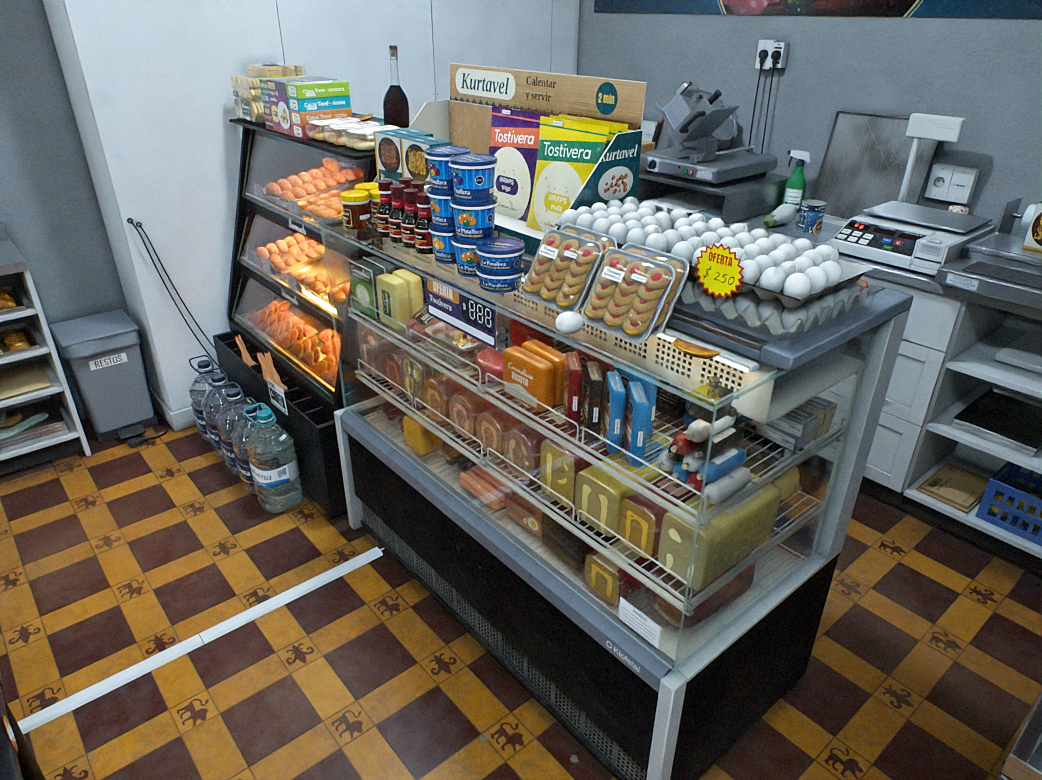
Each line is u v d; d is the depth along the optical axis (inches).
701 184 115.40
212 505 106.12
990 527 95.46
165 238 112.20
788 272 48.57
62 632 84.53
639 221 61.04
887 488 107.48
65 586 91.20
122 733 72.86
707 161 116.54
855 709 75.87
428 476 79.20
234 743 71.96
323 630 85.03
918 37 102.71
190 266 116.24
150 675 79.19
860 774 69.44
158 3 100.25
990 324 99.81
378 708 75.64
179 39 103.50
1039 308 80.61
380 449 85.04
